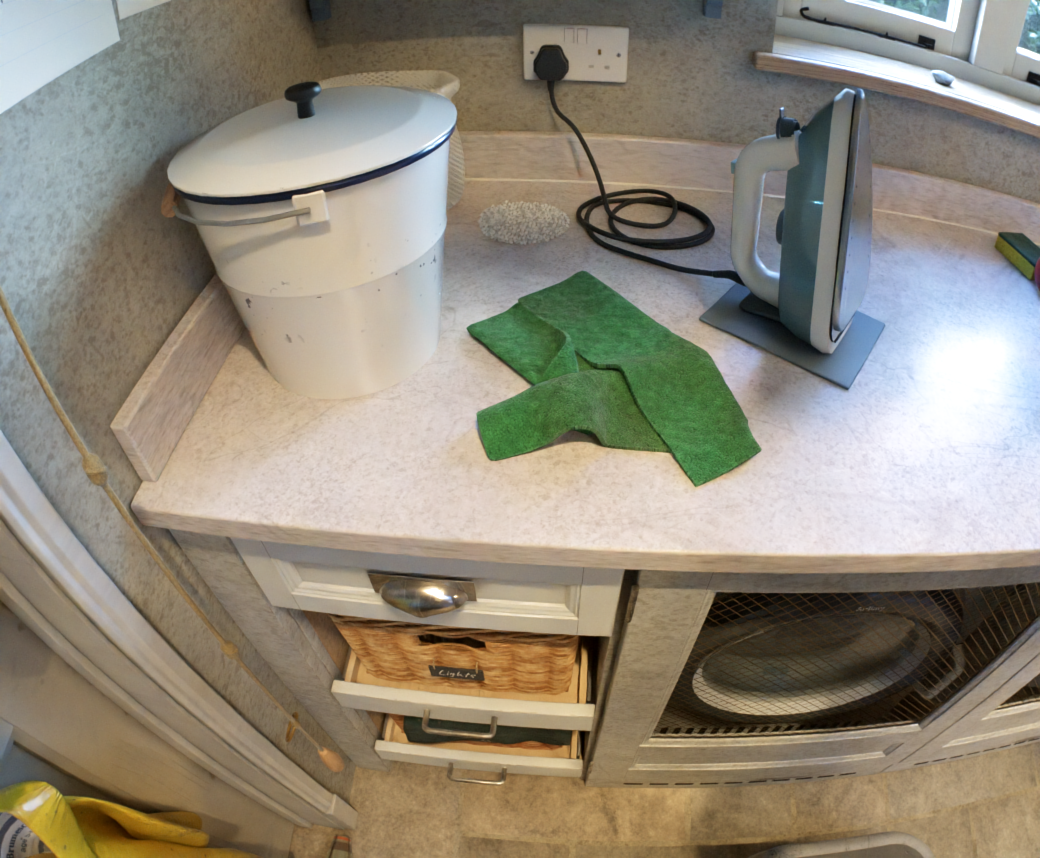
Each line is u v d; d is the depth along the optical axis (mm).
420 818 1124
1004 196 861
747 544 497
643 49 818
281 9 699
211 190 431
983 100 785
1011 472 540
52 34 331
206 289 632
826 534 501
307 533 517
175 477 548
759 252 812
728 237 838
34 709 461
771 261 796
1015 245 825
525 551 507
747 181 625
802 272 610
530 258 794
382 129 474
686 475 548
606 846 1083
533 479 547
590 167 936
